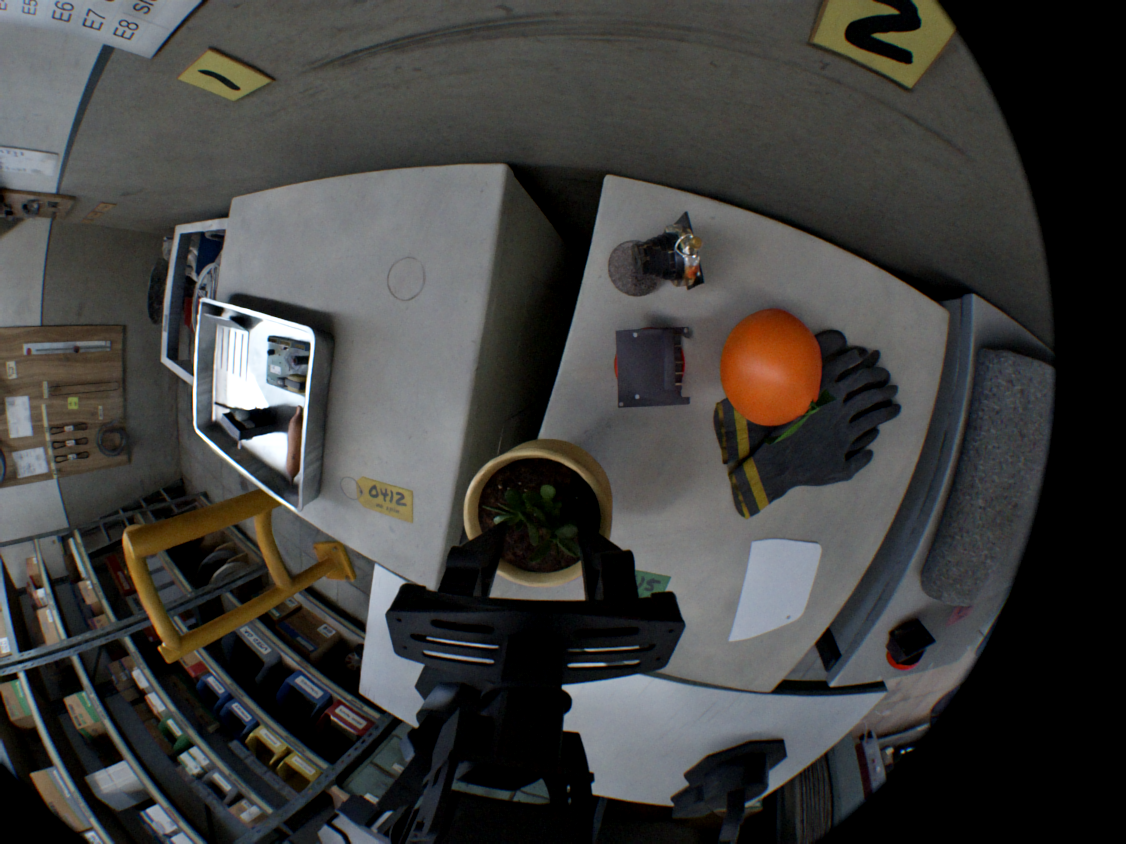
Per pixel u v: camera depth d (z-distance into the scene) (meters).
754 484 0.274
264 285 0.580
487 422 0.489
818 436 0.231
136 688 0.815
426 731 0.391
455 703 0.429
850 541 0.209
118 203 1.011
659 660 0.128
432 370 0.434
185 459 2.609
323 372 0.489
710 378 0.302
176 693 1.033
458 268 0.413
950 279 0.177
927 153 0.083
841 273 0.223
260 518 1.399
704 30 0.149
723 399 0.293
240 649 1.428
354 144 0.537
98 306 1.833
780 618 0.242
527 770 0.075
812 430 0.234
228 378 0.642
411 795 0.231
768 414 0.214
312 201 0.520
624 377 0.305
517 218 0.443
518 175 0.578
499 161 0.533
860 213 0.242
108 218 1.378
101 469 1.959
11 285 1.140
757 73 0.162
